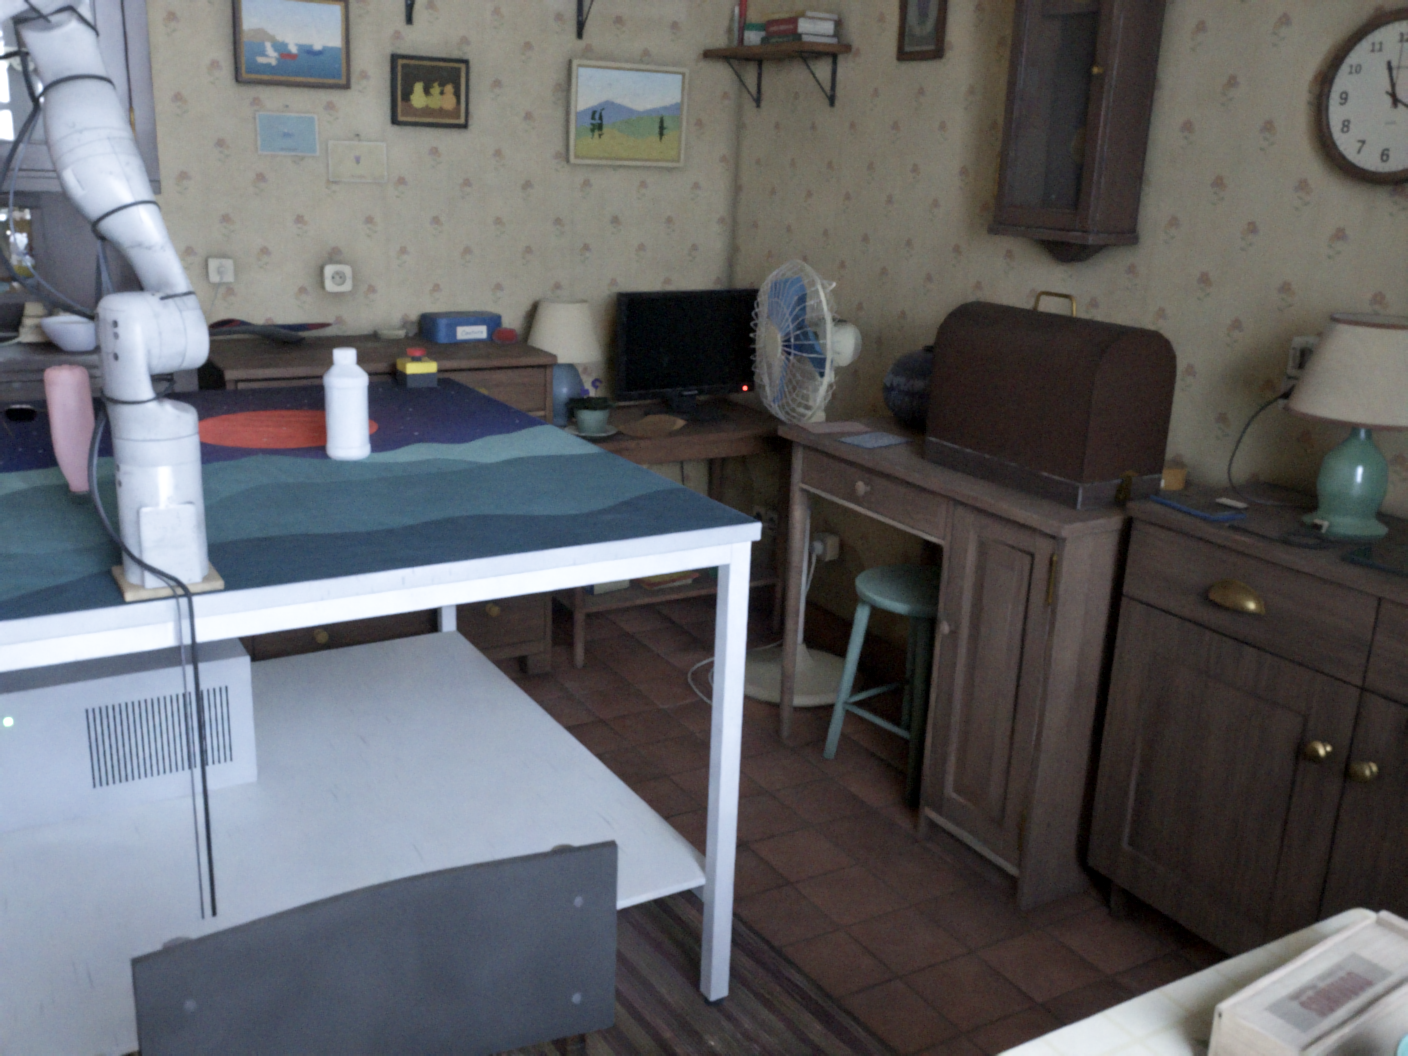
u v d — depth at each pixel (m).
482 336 3.359
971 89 2.946
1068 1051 0.904
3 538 1.676
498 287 3.556
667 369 3.568
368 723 2.566
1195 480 2.530
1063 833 2.422
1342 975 0.926
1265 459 2.391
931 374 2.580
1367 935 0.976
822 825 2.703
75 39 1.497
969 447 2.507
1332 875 1.951
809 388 3.206
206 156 3.101
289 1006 0.945
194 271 3.153
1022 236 2.668
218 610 1.512
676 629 3.777
